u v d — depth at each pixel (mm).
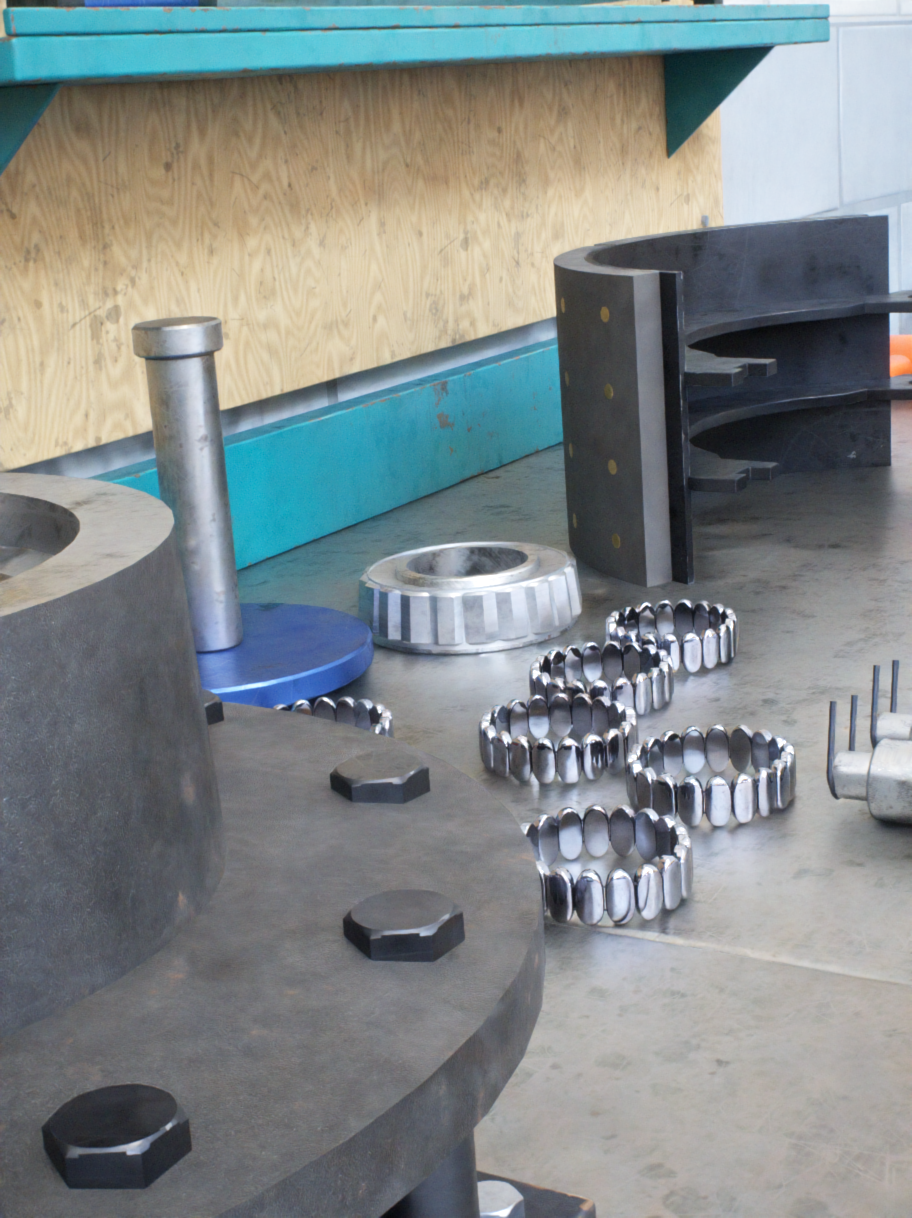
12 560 459
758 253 1373
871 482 1368
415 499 1415
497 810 467
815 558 1169
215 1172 317
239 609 986
